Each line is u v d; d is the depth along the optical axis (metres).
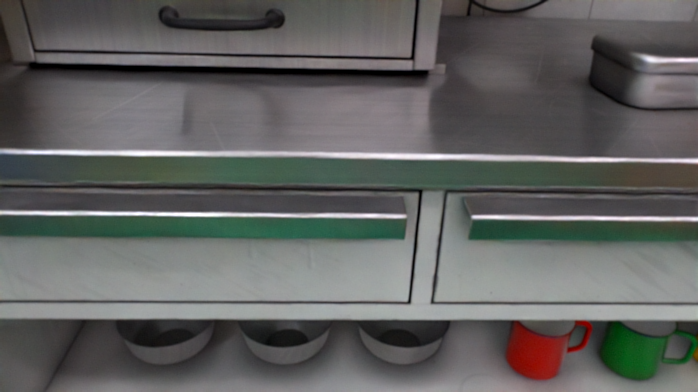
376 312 0.542
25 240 0.489
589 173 0.450
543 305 0.544
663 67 0.520
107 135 0.455
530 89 0.600
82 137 0.450
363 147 0.449
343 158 0.437
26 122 0.475
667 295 0.542
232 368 0.760
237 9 0.567
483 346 0.811
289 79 0.607
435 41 0.593
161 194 0.468
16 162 0.431
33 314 0.530
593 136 0.485
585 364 0.785
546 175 0.450
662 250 0.515
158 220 0.444
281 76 0.616
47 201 0.452
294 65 0.601
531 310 0.546
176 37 0.579
